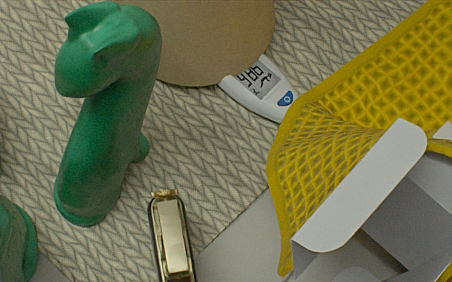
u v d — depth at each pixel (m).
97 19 0.518
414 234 0.543
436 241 0.531
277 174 0.572
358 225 0.441
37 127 0.642
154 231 0.589
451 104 0.651
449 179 0.495
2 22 0.664
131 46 0.517
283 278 0.570
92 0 0.670
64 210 0.616
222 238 0.627
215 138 0.642
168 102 0.649
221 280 0.619
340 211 0.447
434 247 0.538
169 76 0.636
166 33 0.599
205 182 0.633
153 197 0.583
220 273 0.620
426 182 0.499
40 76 0.653
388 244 0.575
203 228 0.624
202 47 0.609
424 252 0.551
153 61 0.555
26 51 0.658
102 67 0.518
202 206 0.629
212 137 0.643
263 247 0.626
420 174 0.499
